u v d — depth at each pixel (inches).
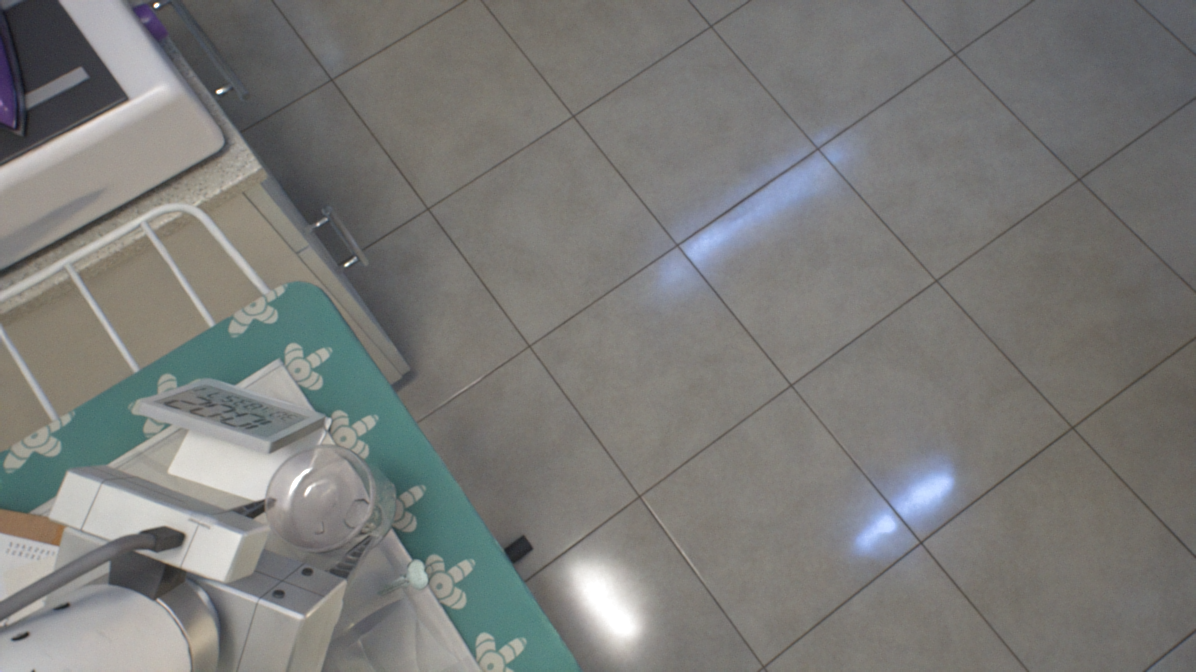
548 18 75.21
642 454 64.94
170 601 18.50
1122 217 70.00
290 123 72.48
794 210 70.32
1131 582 62.54
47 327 37.14
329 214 45.29
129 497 18.01
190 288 32.53
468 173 71.28
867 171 71.22
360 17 75.20
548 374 66.64
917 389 66.26
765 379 66.49
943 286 68.51
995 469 64.63
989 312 67.92
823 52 74.22
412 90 73.34
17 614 28.50
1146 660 61.19
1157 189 70.62
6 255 34.05
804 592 62.26
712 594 62.22
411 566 28.86
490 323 67.77
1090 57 73.86
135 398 30.70
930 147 71.77
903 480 64.40
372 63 74.02
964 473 64.55
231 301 43.14
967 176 71.05
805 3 75.51
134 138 33.01
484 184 71.01
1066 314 67.85
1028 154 71.54
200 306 32.32
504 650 28.36
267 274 43.09
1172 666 61.11
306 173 71.26
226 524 17.84
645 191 70.82
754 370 66.69
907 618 61.81
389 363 60.00
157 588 18.16
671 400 66.06
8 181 31.58
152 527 17.92
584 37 74.71
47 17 32.82
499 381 66.49
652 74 73.74
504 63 74.04
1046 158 71.43
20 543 28.95
